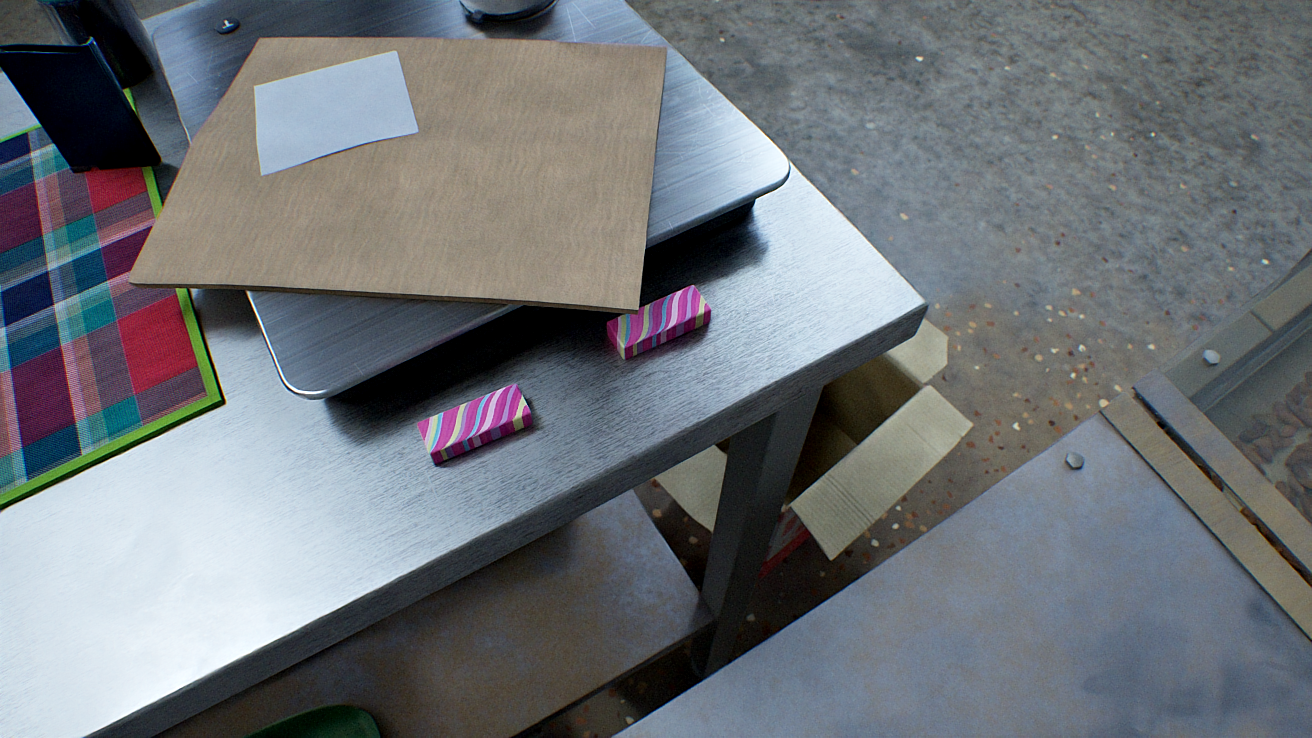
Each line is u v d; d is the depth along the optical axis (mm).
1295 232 1684
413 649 903
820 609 562
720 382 430
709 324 450
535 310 446
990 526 578
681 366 435
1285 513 554
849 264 474
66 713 332
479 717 864
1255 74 2001
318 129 474
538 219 437
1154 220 1691
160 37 544
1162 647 523
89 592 363
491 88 498
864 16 2073
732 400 424
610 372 432
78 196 502
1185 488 572
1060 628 537
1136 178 1762
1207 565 546
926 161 1771
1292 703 495
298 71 511
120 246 477
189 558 373
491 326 436
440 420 402
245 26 548
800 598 1245
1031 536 571
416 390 426
